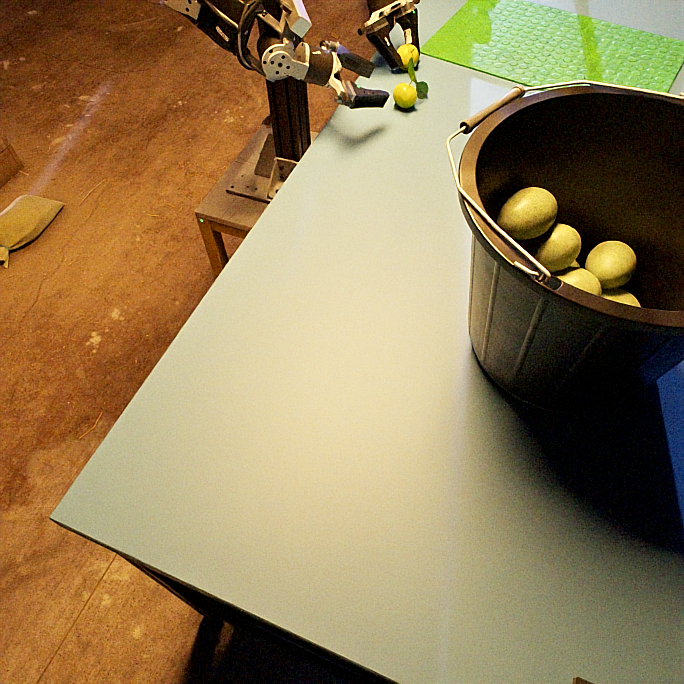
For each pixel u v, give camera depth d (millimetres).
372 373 733
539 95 620
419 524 623
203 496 645
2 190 2039
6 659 1198
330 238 870
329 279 824
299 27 844
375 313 788
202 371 739
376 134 1014
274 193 1285
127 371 1598
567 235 670
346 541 614
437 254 848
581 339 522
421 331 769
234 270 837
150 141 2185
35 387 1573
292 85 1099
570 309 466
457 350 751
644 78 1092
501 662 547
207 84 2398
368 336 766
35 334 1676
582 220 740
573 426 686
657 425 685
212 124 2240
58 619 1240
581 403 641
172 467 665
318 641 560
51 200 1953
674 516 623
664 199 669
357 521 626
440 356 746
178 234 1900
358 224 887
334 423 694
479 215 517
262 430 690
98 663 1191
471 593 582
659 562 596
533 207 649
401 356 747
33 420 1516
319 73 932
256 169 1317
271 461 667
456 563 599
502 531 617
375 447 675
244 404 710
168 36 2624
